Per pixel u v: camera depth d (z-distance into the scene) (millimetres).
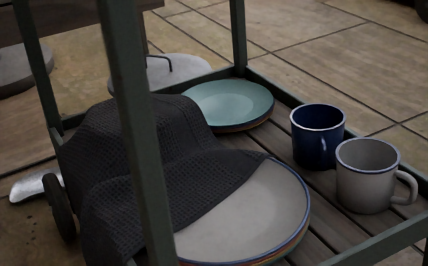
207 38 2049
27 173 1381
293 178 810
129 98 441
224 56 1891
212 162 864
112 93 1234
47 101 1001
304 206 754
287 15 2178
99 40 2135
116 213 776
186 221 764
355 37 1923
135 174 485
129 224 751
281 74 1728
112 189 810
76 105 1676
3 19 1214
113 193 807
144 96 447
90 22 1312
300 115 902
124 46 419
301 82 1667
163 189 499
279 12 2216
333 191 826
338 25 2035
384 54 1781
